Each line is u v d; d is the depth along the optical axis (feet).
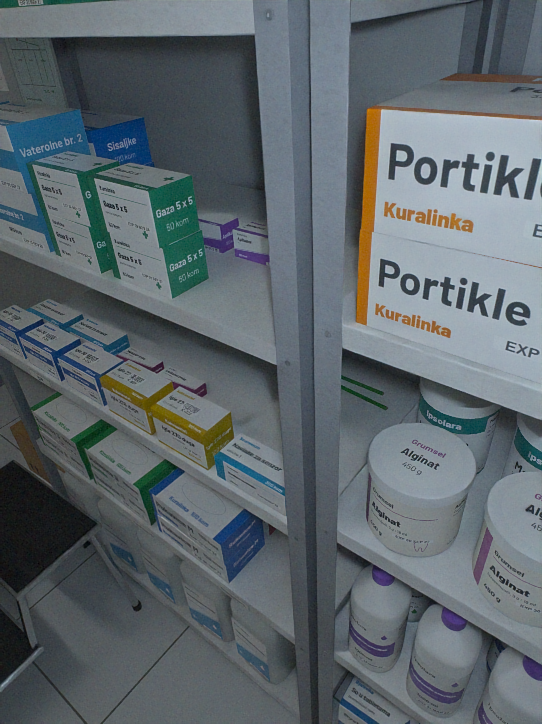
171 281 2.333
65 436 4.409
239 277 2.510
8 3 2.046
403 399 3.412
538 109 1.212
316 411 2.047
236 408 3.447
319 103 1.384
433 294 1.503
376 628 2.710
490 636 3.125
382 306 1.642
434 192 1.349
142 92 3.882
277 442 3.168
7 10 2.022
